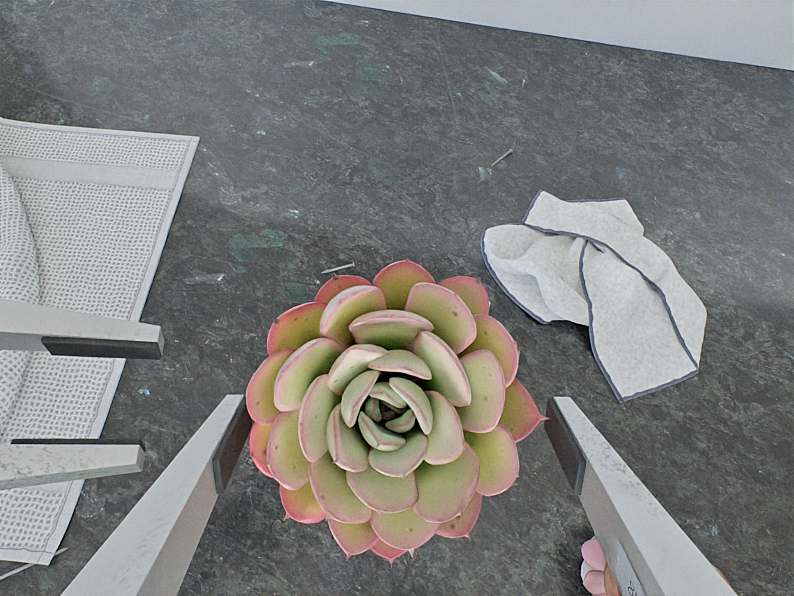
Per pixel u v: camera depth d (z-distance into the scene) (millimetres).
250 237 598
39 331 157
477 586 444
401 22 770
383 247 595
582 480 145
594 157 659
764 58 728
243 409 164
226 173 639
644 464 491
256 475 481
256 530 461
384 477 158
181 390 516
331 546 456
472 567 450
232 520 464
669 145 670
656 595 106
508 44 752
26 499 467
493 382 158
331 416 151
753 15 681
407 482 158
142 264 576
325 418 157
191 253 587
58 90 696
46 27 751
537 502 474
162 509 122
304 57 734
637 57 743
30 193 617
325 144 663
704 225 615
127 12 769
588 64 736
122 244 587
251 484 478
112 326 164
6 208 588
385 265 584
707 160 660
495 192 632
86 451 146
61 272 570
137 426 500
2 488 147
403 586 443
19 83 701
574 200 627
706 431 506
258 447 173
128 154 646
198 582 442
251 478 480
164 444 493
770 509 476
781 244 604
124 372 524
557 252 586
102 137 657
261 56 733
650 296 559
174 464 137
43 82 702
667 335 549
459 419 151
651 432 505
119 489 474
